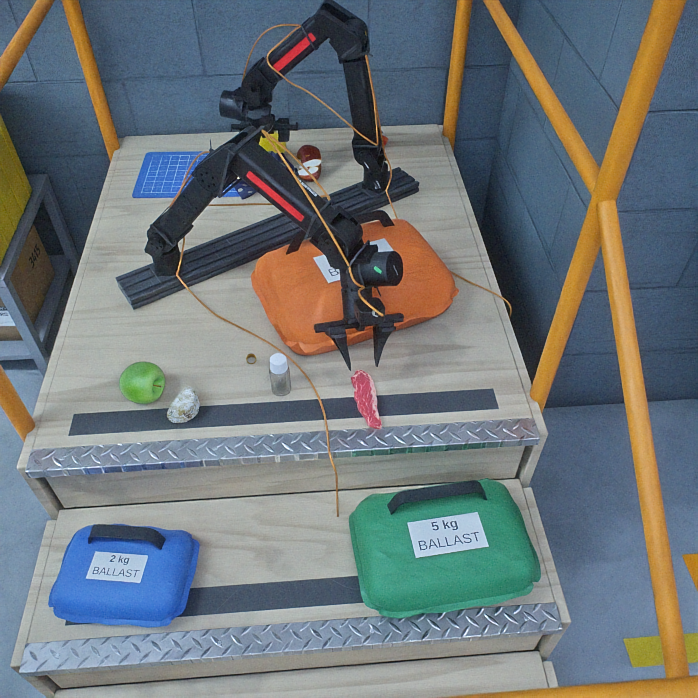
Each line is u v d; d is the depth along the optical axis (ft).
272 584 3.927
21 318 5.809
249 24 5.686
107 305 4.746
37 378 6.465
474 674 4.114
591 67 4.407
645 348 5.689
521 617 3.793
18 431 3.988
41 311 6.629
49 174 6.586
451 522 3.836
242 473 4.127
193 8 5.557
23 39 4.241
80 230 7.102
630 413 2.886
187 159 6.034
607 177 2.984
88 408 4.119
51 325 6.956
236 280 4.927
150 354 4.426
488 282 4.915
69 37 5.651
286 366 4.038
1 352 6.254
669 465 5.792
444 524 3.828
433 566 3.673
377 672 4.122
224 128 6.370
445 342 4.499
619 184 3.004
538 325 5.742
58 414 4.088
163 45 5.759
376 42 5.881
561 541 5.310
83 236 7.162
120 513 4.247
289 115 6.323
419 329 4.583
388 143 6.236
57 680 3.946
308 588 3.911
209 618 3.796
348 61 4.818
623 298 2.966
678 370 5.951
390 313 4.354
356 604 3.851
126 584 3.687
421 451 3.964
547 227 5.391
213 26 5.675
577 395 6.111
